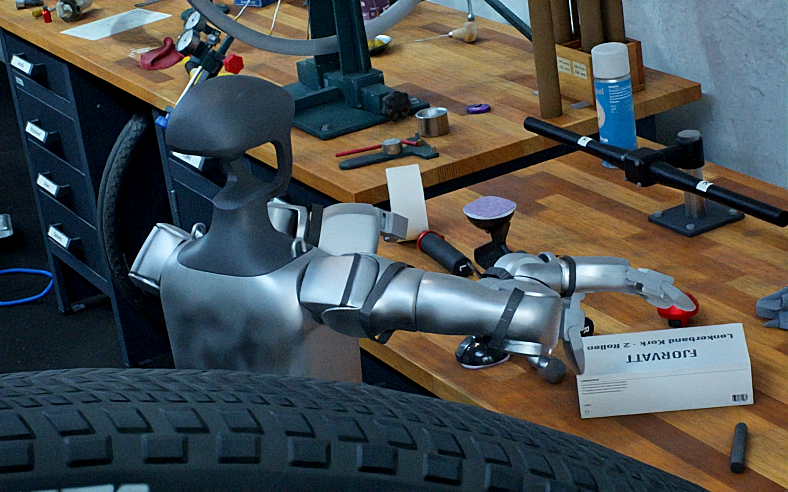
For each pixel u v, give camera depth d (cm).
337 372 211.6
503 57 370.4
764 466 209.7
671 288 220.3
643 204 287.8
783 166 334.9
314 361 207.8
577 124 328.0
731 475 208.9
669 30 349.1
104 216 435.0
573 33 347.0
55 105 453.1
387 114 338.5
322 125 341.6
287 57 391.4
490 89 352.2
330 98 353.7
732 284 256.1
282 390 40.6
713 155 351.9
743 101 338.6
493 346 201.7
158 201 455.3
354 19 343.7
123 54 411.3
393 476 40.6
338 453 40.1
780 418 219.5
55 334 490.7
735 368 222.0
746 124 340.0
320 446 40.0
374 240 224.6
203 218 385.9
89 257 465.8
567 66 338.5
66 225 475.4
